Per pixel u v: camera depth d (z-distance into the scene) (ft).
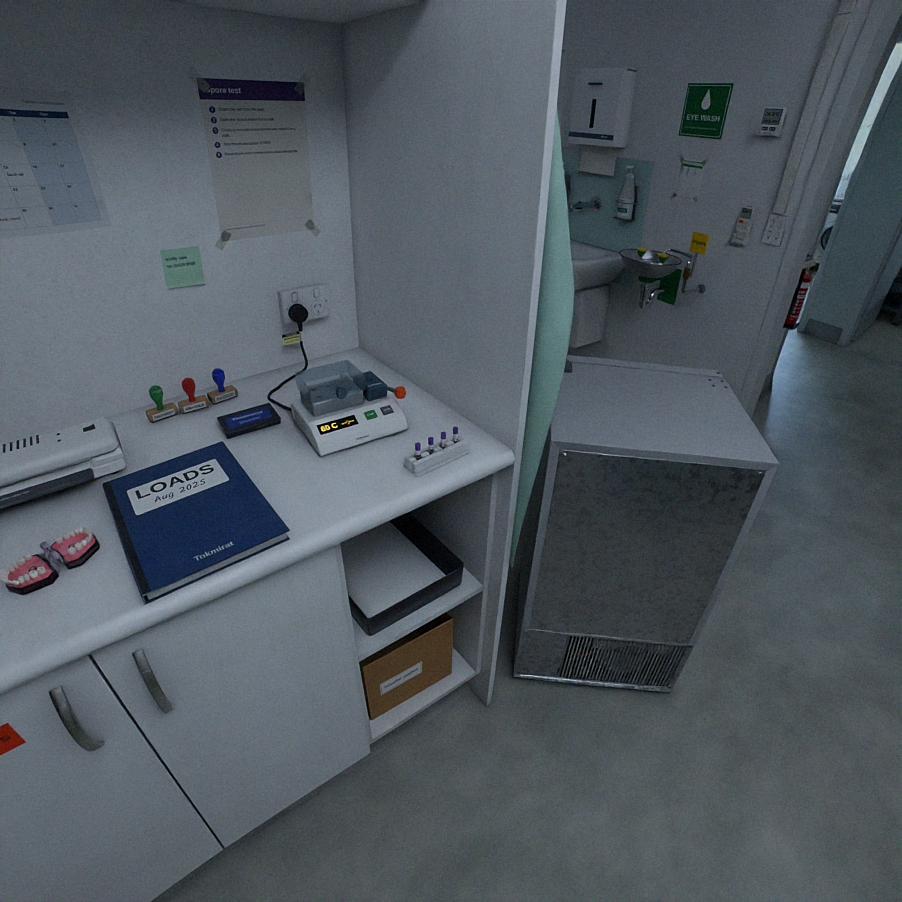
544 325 2.819
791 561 6.425
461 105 2.577
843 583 6.098
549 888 3.524
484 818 3.925
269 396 3.645
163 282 3.256
